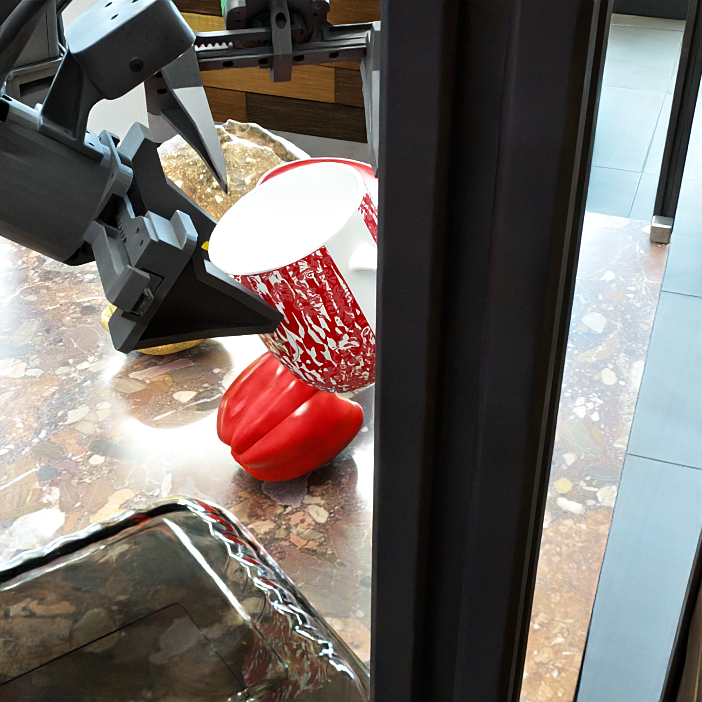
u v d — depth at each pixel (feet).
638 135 10.604
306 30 2.071
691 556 6.048
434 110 0.362
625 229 3.412
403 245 0.393
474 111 0.374
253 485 2.453
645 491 6.479
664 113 11.040
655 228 3.319
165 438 2.587
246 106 9.859
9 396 2.720
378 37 1.994
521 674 0.572
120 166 1.595
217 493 2.431
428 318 0.407
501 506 0.444
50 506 2.398
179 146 3.284
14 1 1.394
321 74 9.449
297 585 2.209
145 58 1.526
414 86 0.360
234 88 9.797
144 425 2.626
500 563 0.461
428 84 0.358
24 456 2.534
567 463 2.513
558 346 0.446
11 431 2.608
